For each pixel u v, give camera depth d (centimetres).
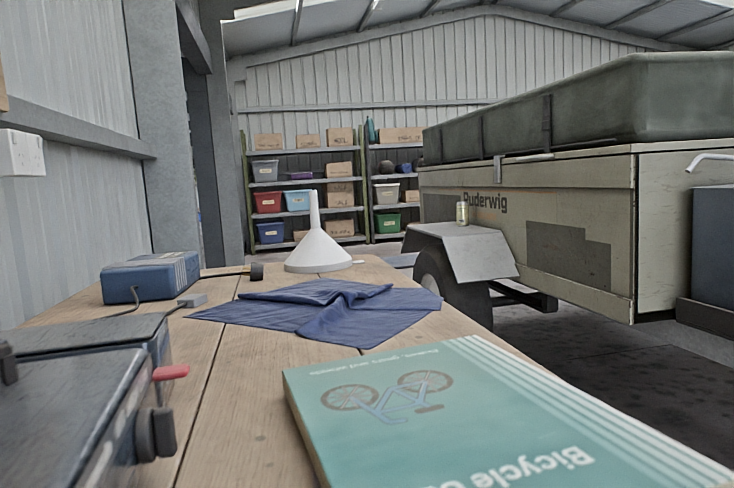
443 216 306.9
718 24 823.9
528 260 208.2
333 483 28.2
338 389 40.8
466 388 39.4
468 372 42.6
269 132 800.0
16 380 33.8
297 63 796.3
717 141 147.9
